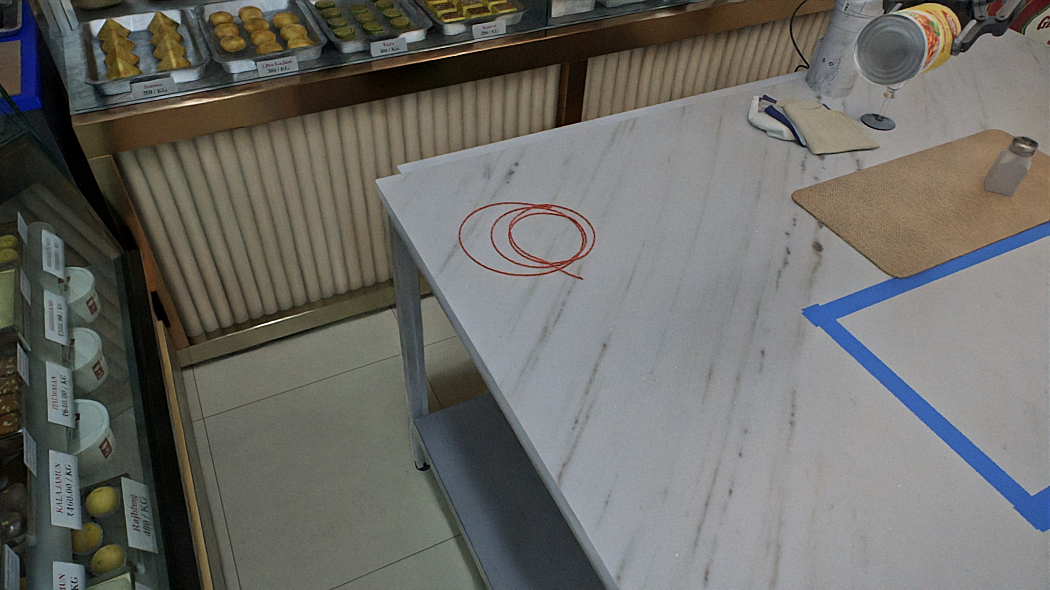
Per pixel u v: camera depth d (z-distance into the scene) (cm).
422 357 154.7
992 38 176.2
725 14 206.5
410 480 182.2
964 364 98.5
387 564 166.1
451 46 179.7
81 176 167.0
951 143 139.3
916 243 116.6
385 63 172.1
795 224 120.0
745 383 94.9
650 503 81.7
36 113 144.6
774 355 98.6
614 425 89.4
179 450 154.0
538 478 157.3
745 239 116.7
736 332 101.6
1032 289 110.0
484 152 133.5
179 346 196.9
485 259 111.3
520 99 198.8
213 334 202.0
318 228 196.3
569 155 133.1
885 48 78.6
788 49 232.6
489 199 122.5
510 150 133.7
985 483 84.9
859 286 109.3
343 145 183.6
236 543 168.7
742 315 104.1
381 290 217.0
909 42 76.6
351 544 169.4
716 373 96.0
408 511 175.9
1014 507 82.7
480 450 162.0
